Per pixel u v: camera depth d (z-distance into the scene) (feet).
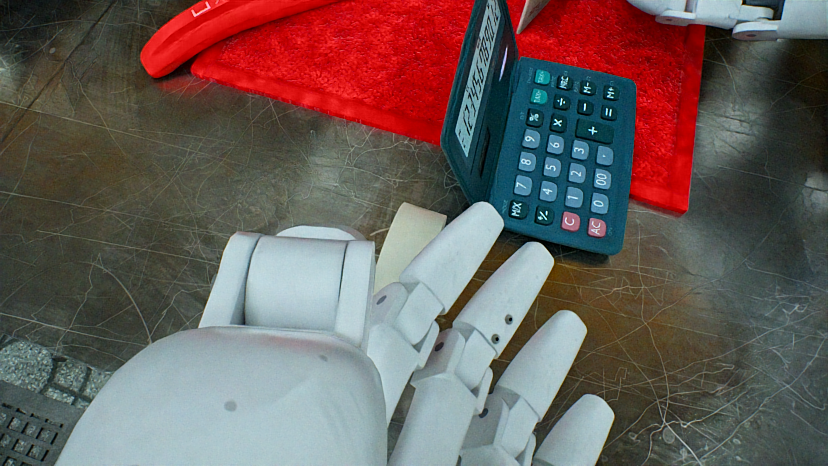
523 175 0.923
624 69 1.047
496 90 0.906
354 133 0.980
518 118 0.970
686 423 0.791
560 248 0.899
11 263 0.856
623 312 0.857
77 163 0.935
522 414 0.450
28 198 0.904
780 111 1.034
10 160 0.933
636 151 0.970
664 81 1.038
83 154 0.942
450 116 0.726
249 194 0.921
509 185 0.914
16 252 0.864
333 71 1.021
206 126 0.975
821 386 0.820
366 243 0.181
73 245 0.872
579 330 0.490
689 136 0.987
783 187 0.964
